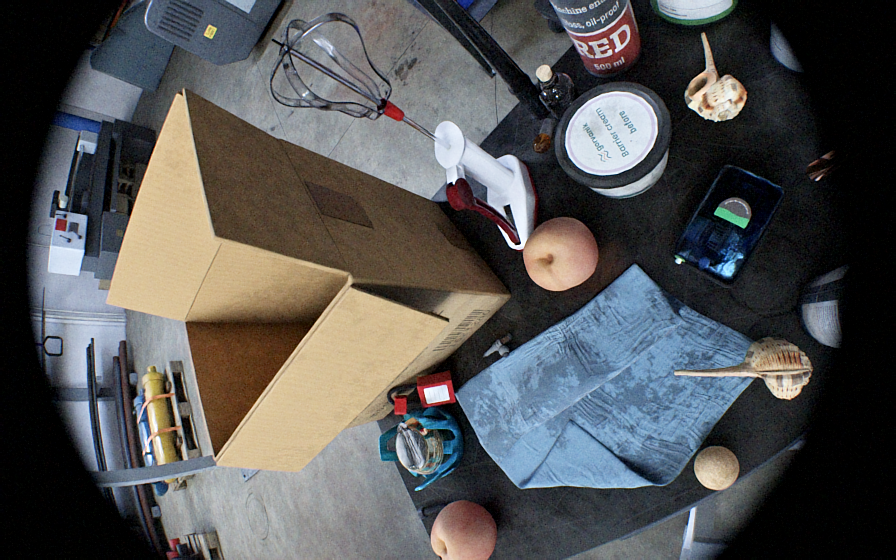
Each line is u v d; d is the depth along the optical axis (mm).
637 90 322
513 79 384
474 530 379
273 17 3510
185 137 315
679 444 321
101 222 4561
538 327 428
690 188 348
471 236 504
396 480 1714
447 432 468
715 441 303
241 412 416
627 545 1076
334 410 339
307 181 314
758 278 302
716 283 324
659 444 332
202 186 194
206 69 4796
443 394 463
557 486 387
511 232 419
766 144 307
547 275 361
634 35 361
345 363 298
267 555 2347
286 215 243
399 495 1690
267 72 3327
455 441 450
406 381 478
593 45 362
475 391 466
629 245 379
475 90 1736
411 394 532
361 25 2438
